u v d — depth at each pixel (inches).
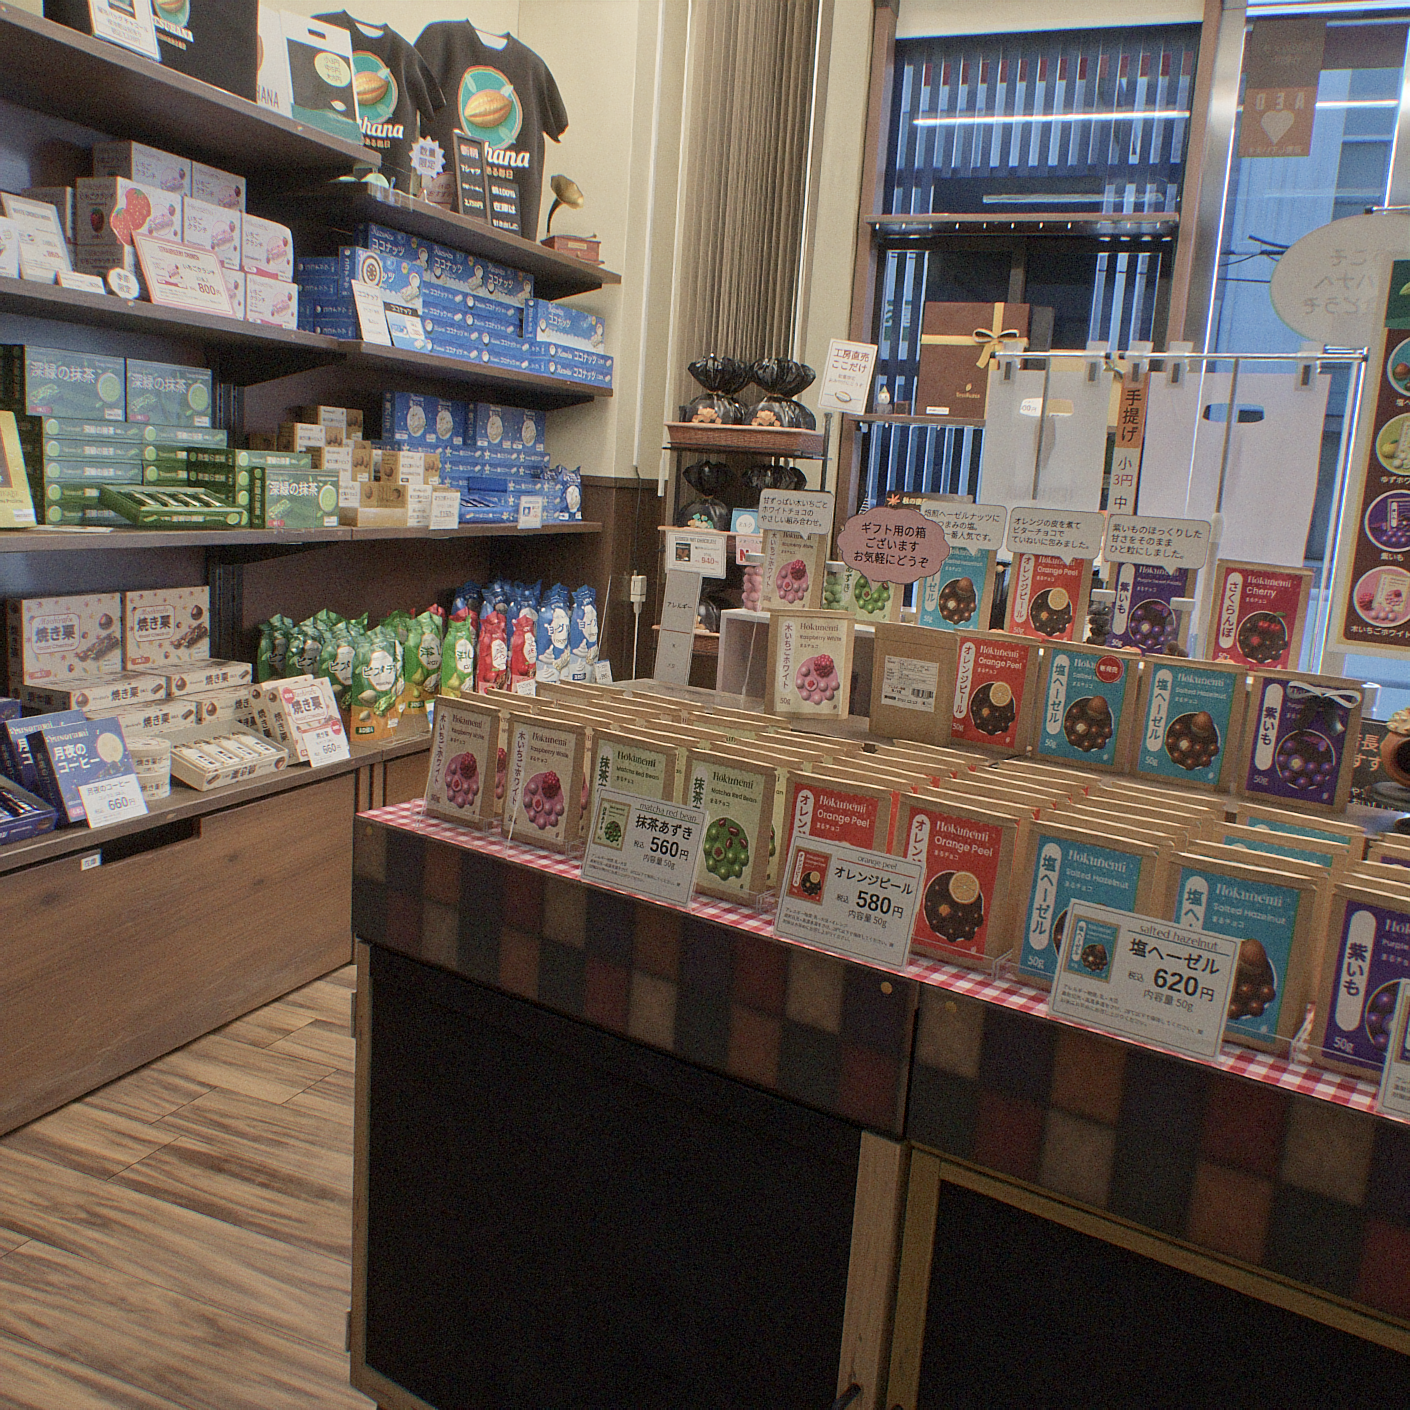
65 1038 81.59
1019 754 53.57
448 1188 52.37
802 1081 41.49
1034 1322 38.21
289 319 100.88
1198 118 131.72
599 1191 47.64
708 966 43.17
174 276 88.64
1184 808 42.38
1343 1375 33.36
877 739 54.76
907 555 54.44
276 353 104.93
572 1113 48.00
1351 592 57.55
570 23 140.84
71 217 86.55
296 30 94.39
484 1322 52.00
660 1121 45.62
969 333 142.92
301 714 100.19
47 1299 64.17
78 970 81.89
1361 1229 32.35
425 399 124.95
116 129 92.62
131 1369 59.74
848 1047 40.39
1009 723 53.59
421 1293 54.05
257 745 97.09
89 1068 83.71
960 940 40.11
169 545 87.66
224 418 108.38
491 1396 52.24
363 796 107.30
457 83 124.17
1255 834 39.75
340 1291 66.44
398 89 114.10
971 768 48.13
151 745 87.89
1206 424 60.91
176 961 89.82
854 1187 41.30
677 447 136.53
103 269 86.47
